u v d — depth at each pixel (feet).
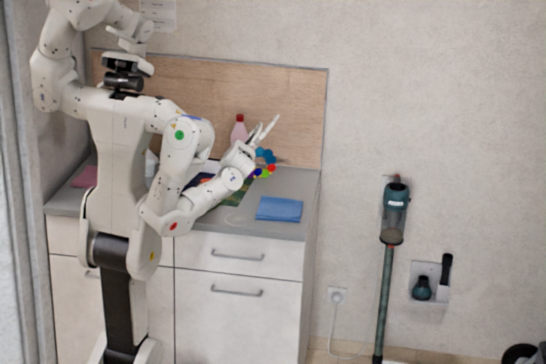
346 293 11.754
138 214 8.044
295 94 10.583
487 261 11.227
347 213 11.241
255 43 10.426
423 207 11.032
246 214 9.741
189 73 10.681
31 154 4.187
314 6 10.117
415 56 10.190
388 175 10.898
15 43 3.897
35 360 4.630
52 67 7.749
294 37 10.317
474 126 10.454
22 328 4.444
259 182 10.545
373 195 11.069
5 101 3.933
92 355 8.937
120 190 8.034
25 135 4.097
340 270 11.636
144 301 8.796
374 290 11.650
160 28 10.528
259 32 10.358
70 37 7.671
